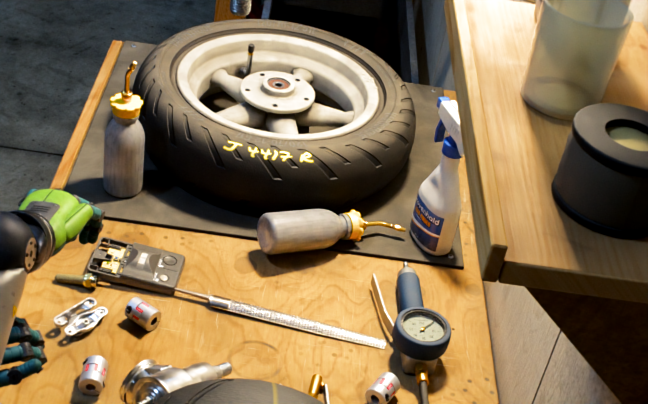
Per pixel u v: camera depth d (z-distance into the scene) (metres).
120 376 1.293
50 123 3.280
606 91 0.882
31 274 1.416
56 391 1.257
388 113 1.658
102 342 1.335
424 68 2.522
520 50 0.920
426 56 2.516
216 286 1.455
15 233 0.965
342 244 1.564
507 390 1.333
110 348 1.329
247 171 1.525
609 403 0.963
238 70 1.812
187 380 1.194
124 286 1.426
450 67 2.140
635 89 0.894
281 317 1.411
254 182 1.531
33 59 3.576
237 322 1.403
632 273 0.681
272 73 1.748
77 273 1.432
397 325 1.360
